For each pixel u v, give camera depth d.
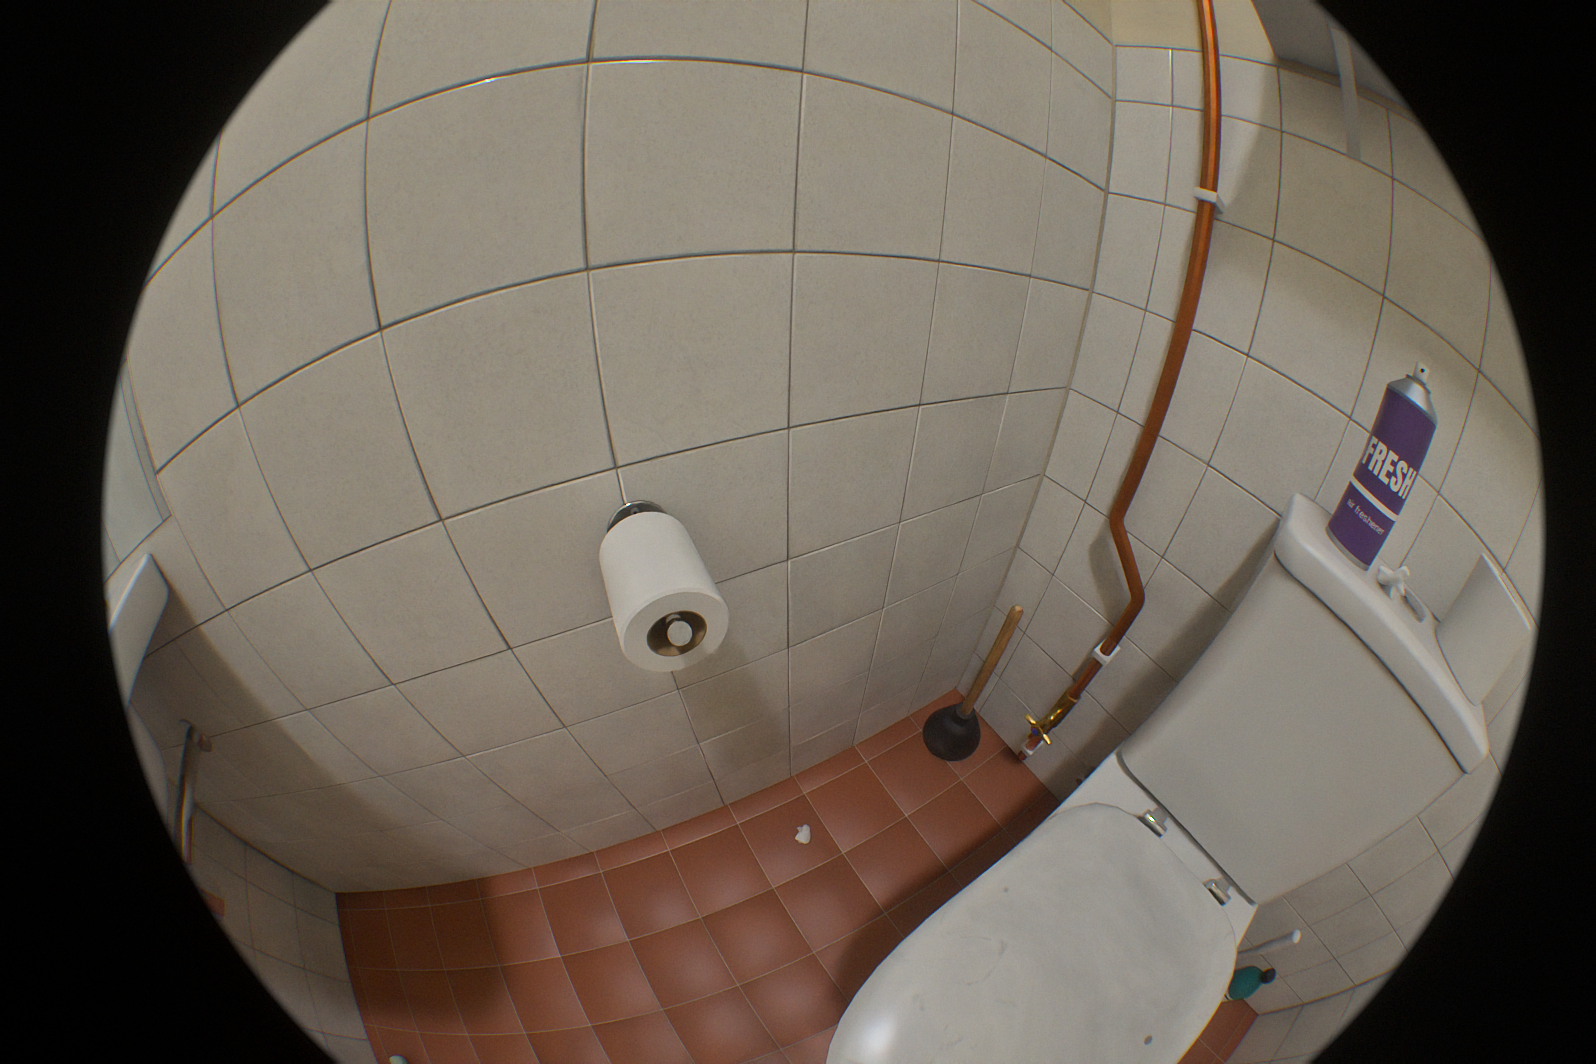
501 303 0.209
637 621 0.266
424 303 0.177
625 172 0.202
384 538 0.229
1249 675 0.280
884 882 0.657
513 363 0.235
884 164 0.278
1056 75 0.265
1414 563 0.164
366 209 0.115
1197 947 0.199
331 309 0.132
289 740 0.203
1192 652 0.479
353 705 0.256
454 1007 0.259
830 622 0.579
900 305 0.366
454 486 0.250
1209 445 0.408
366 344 0.162
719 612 0.300
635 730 0.501
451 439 0.233
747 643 0.516
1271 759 0.250
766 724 0.651
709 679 0.519
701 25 0.151
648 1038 0.356
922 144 0.278
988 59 0.237
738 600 0.468
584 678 0.413
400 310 0.168
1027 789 0.803
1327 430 0.257
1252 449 0.355
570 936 0.489
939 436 0.489
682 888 0.619
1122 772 0.444
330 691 0.233
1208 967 0.172
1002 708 0.889
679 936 0.540
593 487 0.317
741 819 0.751
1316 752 0.200
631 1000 0.414
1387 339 0.151
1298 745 0.222
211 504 0.098
